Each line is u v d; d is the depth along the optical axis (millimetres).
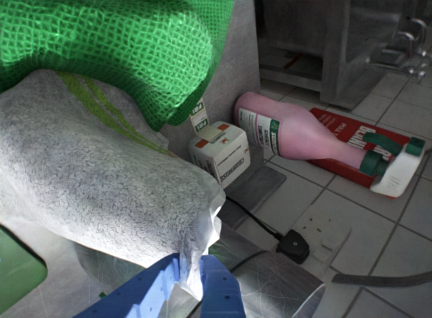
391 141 290
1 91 179
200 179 158
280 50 1208
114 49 180
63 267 317
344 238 422
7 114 152
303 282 211
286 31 782
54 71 206
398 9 945
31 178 136
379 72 840
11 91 170
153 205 127
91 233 126
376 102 758
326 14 623
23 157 140
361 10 1046
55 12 155
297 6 707
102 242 126
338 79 706
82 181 133
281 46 836
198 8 311
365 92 755
